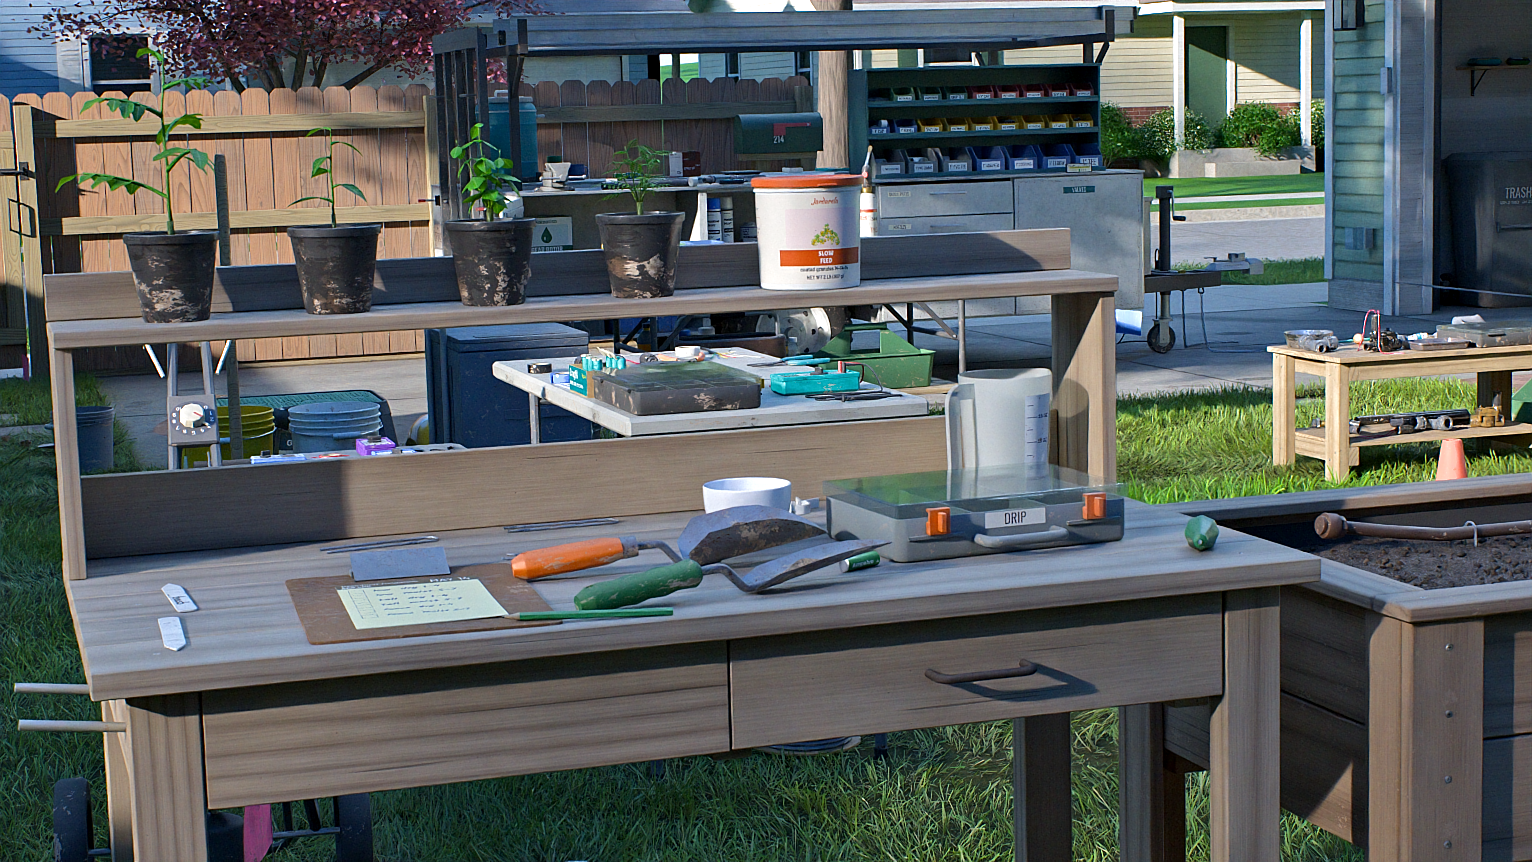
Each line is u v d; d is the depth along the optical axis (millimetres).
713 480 2850
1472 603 2513
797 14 11150
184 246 2518
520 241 2635
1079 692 2416
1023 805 2980
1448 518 3251
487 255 2623
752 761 4847
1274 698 2486
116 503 2639
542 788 4677
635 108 13712
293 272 2670
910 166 11166
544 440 7390
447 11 31923
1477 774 2550
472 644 2185
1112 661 2423
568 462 2792
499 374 5610
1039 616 2392
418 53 31829
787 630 2279
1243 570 2424
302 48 32321
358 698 2189
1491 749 2578
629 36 10888
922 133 11226
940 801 4547
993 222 11172
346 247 2570
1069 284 2821
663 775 4766
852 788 4626
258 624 2271
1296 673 2776
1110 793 4469
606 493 2811
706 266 2818
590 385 4888
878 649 2343
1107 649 2420
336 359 13406
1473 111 15012
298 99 13160
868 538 2537
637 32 10895
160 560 2622
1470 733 2541
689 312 2681
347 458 2719
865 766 4856
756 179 2749
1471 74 14971
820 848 4325
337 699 2183
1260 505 3142
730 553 2461
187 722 2142
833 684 2332
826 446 2889
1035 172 11345
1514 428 8458
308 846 4287
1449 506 3251
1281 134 40855
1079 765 4818
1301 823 4247
